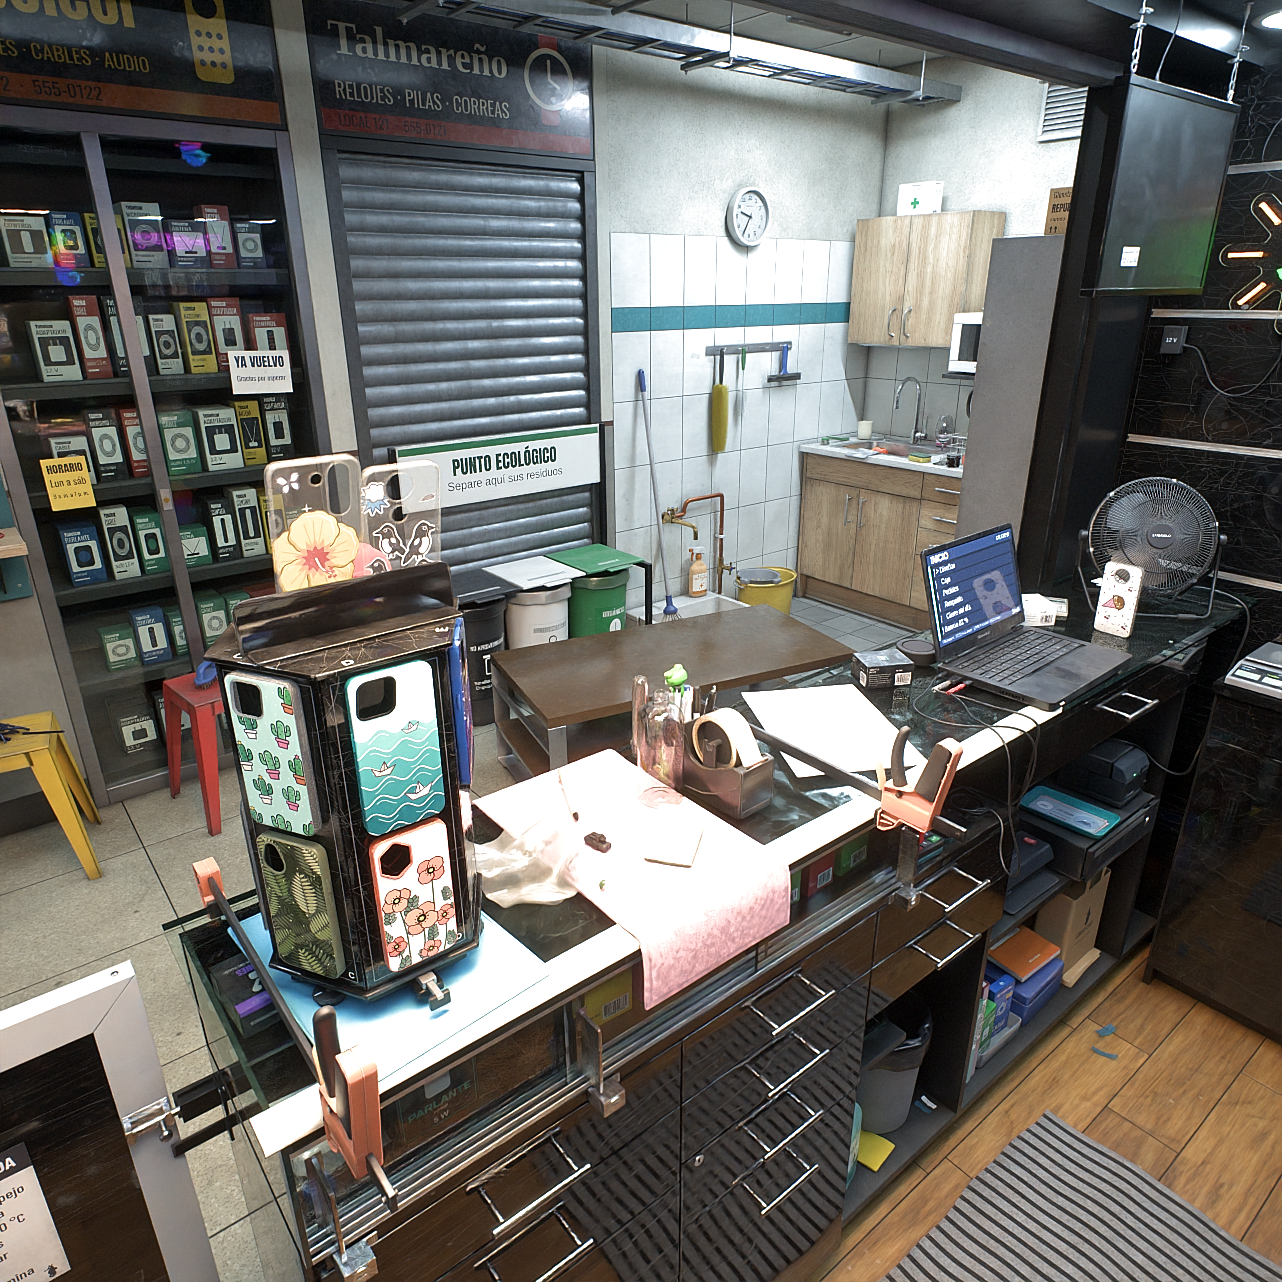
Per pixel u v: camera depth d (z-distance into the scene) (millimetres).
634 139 3678
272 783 791
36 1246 1019
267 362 3057
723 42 3319
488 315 3515
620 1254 1151
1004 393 2580
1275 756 1904
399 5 2775
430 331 3381
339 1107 695
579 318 3781
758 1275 1424
